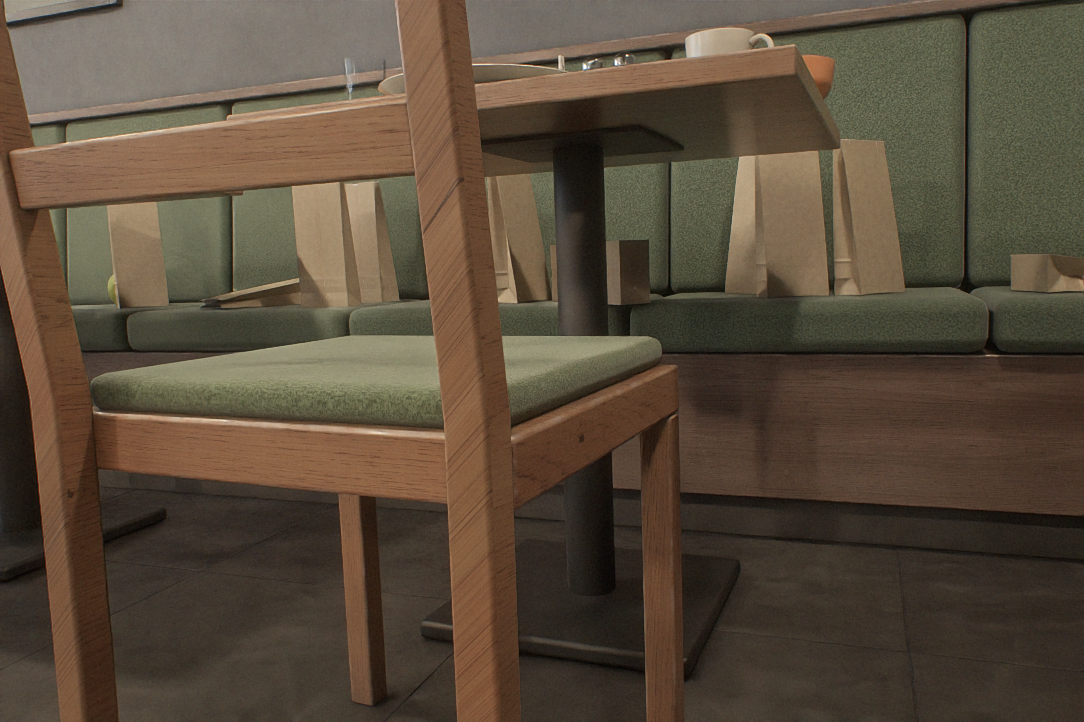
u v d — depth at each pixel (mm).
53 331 688
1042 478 1452
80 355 710
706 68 871
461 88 491
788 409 1584
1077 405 1421
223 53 2524
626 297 1623
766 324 1560
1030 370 1439
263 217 2399
